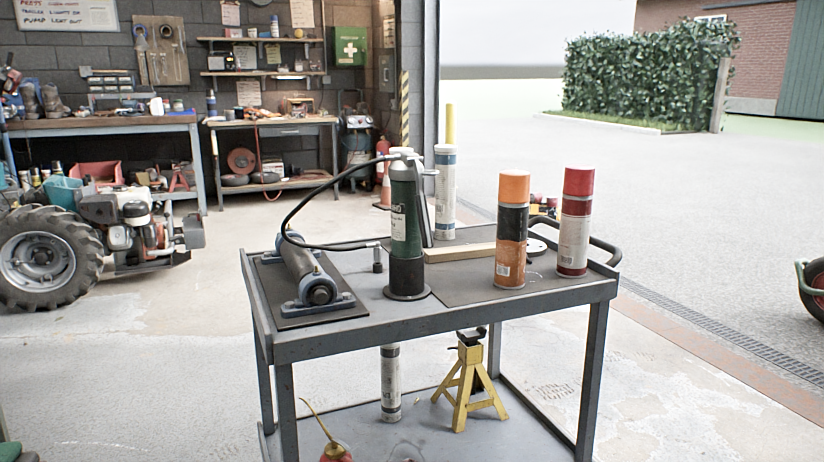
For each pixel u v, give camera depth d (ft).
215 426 6.409
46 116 13.281
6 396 6.996
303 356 3.057
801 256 12.050
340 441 4.018
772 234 13.604
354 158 17.676
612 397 6.953
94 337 8.506
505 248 3.613
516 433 4.774
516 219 3.539
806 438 6.187
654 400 6.885
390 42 16.174
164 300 9.835
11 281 9.011
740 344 8.262
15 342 8.357
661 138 31.110
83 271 9.346
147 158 16.548
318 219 14.953
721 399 6.908
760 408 6.726
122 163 16.324
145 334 8.597
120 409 6.728
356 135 17.212
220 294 10.088
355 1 17.607
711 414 6.613
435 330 3.351
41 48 14.823
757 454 5.935
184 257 11.119
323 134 18.382
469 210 15.883
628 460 5.848
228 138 17.269
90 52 15.271
